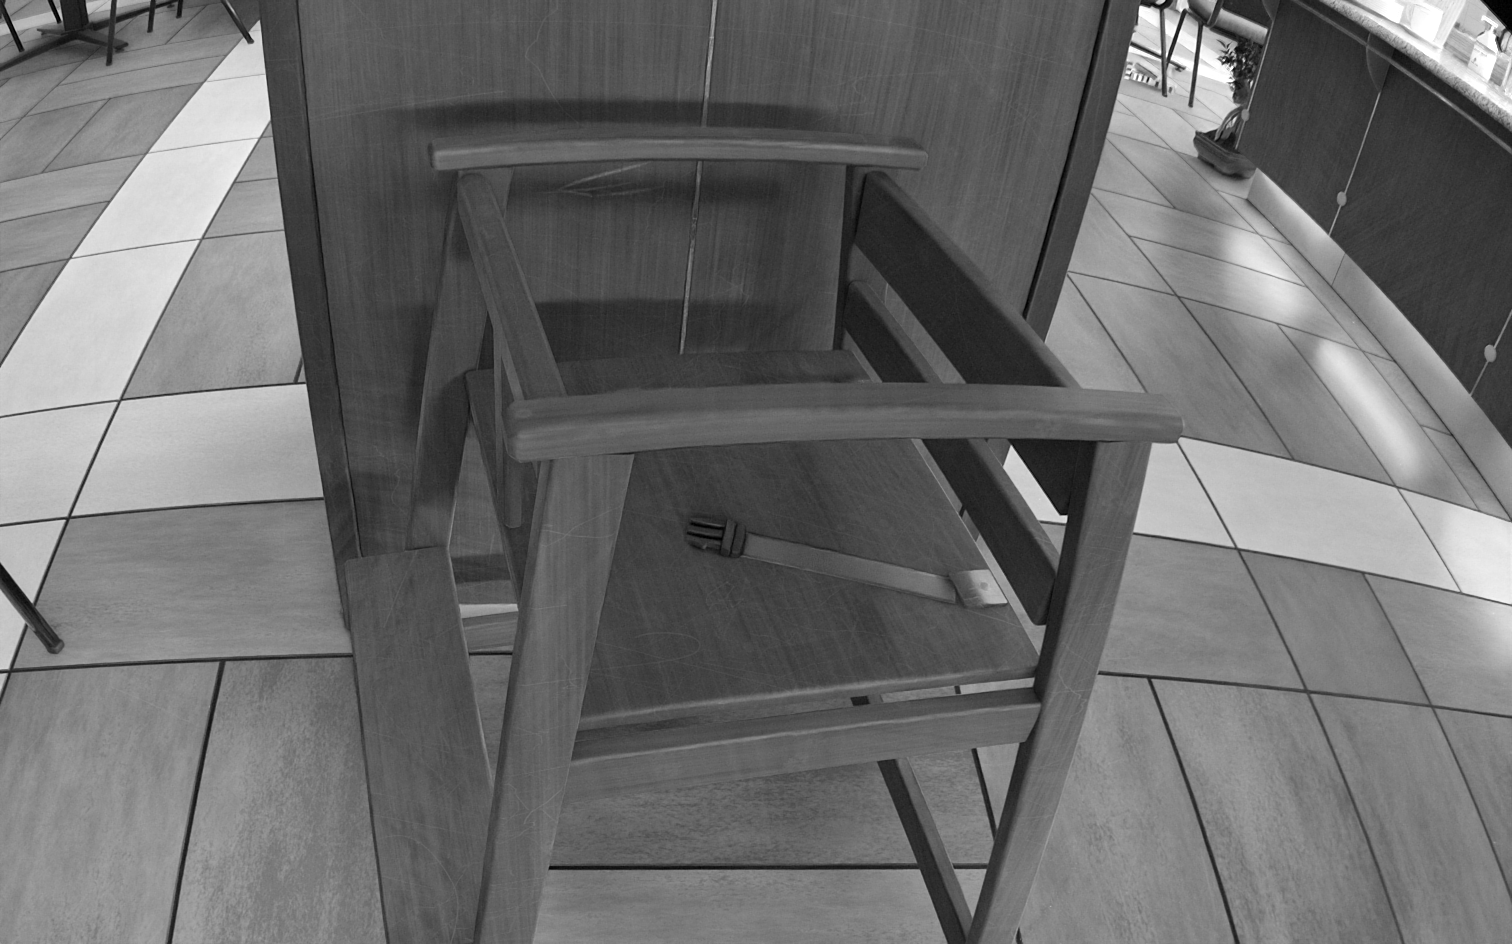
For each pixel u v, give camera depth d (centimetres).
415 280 98.6
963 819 127.9
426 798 91.1
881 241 74.4
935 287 68.8
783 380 87.5
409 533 104.7
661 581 74.2
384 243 94.7
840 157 71.2
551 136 68.3
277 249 196.5
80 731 132.3
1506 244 145.6
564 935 119.2
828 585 74.6
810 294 99.9
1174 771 132.9
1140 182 246.5
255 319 181.6
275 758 130.3
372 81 79.4
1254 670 143.5
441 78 79.6
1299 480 171.1
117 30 315.2
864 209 75.5
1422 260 177.6
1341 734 138.1
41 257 201.8
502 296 59.6
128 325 182.6
